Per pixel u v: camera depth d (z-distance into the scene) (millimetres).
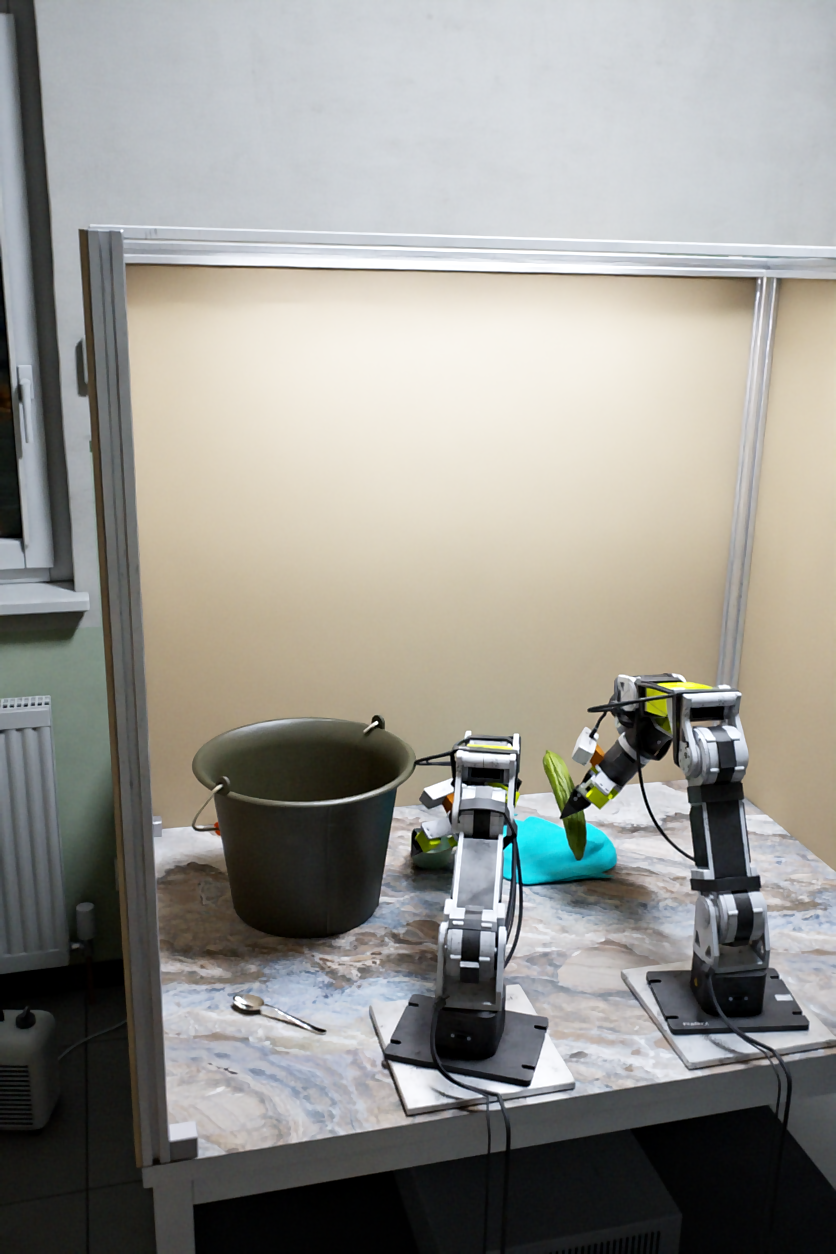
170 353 1794
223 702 1978
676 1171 1988
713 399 2048
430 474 1956
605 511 2057
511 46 2474
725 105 2633
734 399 2058
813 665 1954
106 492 1051
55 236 2346
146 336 1778
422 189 2510
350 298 1839
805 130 2700
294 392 1859
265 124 2390
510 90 2499
